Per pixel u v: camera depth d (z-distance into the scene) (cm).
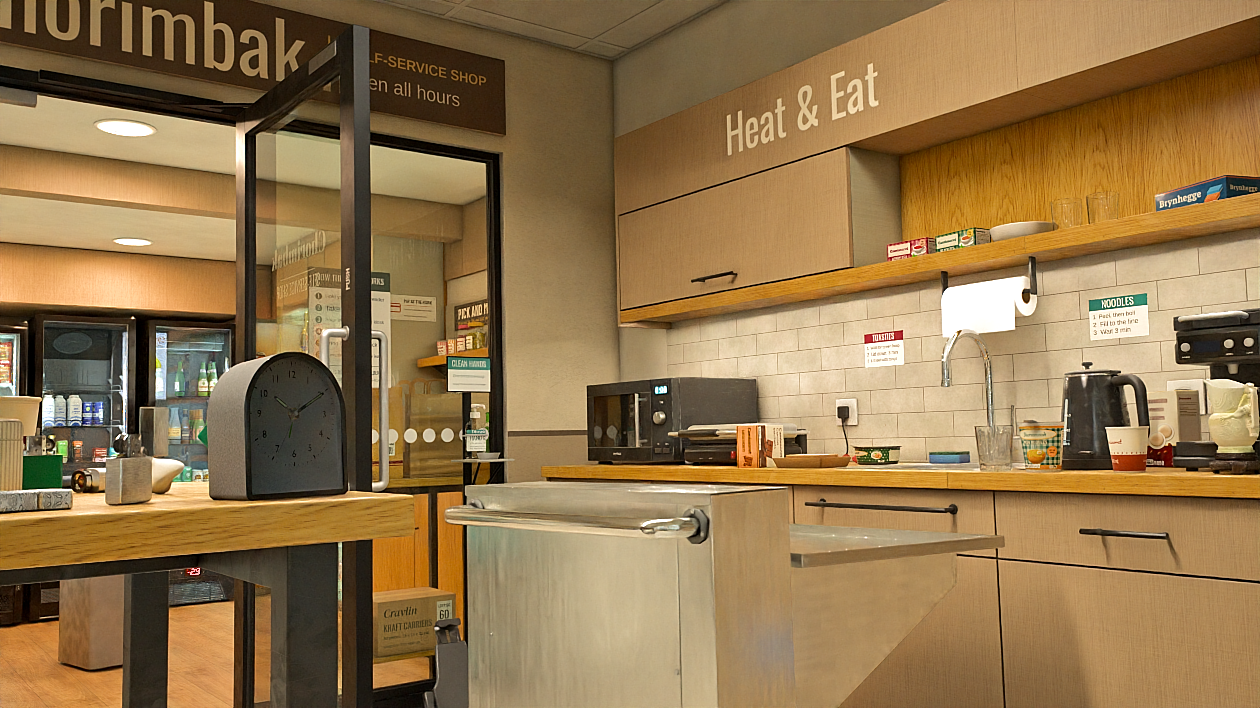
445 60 393.9
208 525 72.3
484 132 403.0
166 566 97.1
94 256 646.3
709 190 355.9
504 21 402.4
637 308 386.3
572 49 431.6
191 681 450.0
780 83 330.2
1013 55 265.0
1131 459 210.6
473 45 404.6
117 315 689.1
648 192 382.7
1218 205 225.1
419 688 376.0
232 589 681.8
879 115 298.4
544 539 179.0
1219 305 247.1
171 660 495.9
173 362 718.9
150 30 331.1
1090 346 271.8
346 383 270.1
